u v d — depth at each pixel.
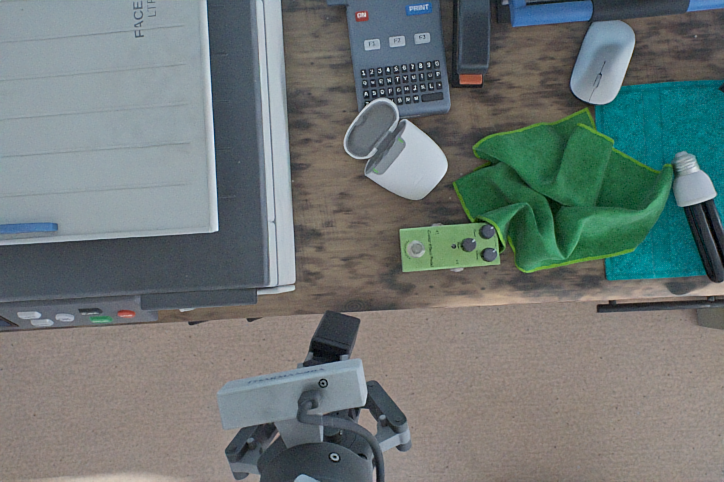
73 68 0.538
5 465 1.482
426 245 0.720
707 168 0.763
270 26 0.671
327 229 0.765
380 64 0.739
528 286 0.761
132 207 0.525
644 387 1.487
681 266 0.757
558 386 1.487
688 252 0.758
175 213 0.519
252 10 0.585
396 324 1.495
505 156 0.729
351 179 0.768
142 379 1.491
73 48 0.539
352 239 0.764
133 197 0.526
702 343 1.491
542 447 1.481
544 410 1.485
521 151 0.735
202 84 0.519
